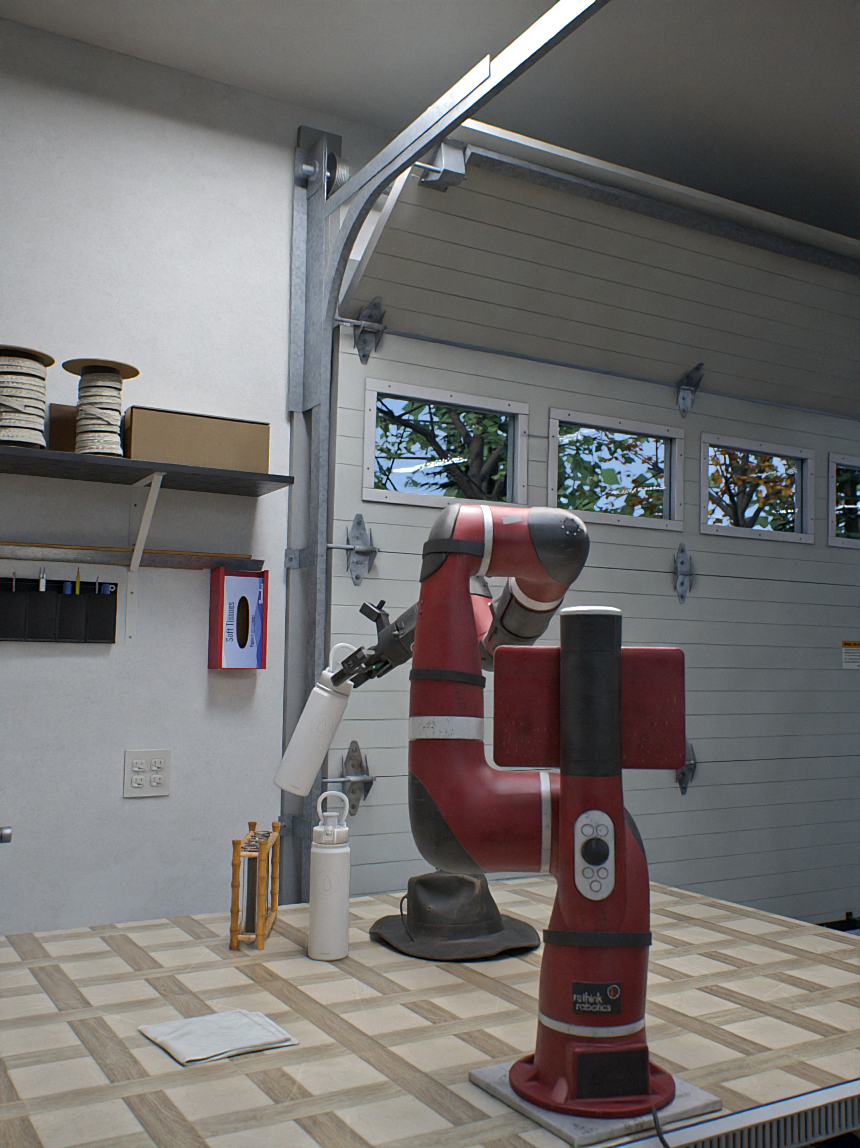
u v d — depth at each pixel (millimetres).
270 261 2905
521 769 3098
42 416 2410
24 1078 1386
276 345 2896
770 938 2161
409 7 2534
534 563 1533
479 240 2805
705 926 2255
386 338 2959
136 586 2657
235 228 2862
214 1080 1388
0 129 2577
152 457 2610
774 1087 1389
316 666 2726
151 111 2769
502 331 3083
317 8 2543
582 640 1375
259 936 2024
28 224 2594
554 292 3023
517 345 3144
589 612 1375
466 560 1500
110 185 2701
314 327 2846
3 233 2563
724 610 3545
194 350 2780
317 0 2512
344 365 2891
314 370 2829
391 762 2890
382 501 2923
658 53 2710
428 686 1467
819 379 3674
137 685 2643
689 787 3414
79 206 2659
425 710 1463
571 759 1370
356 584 2874
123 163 2722
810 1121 1334
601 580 3296
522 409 3169
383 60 2758
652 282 3096
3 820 2468
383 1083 1385
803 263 3208
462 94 2224
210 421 2691
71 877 2533
